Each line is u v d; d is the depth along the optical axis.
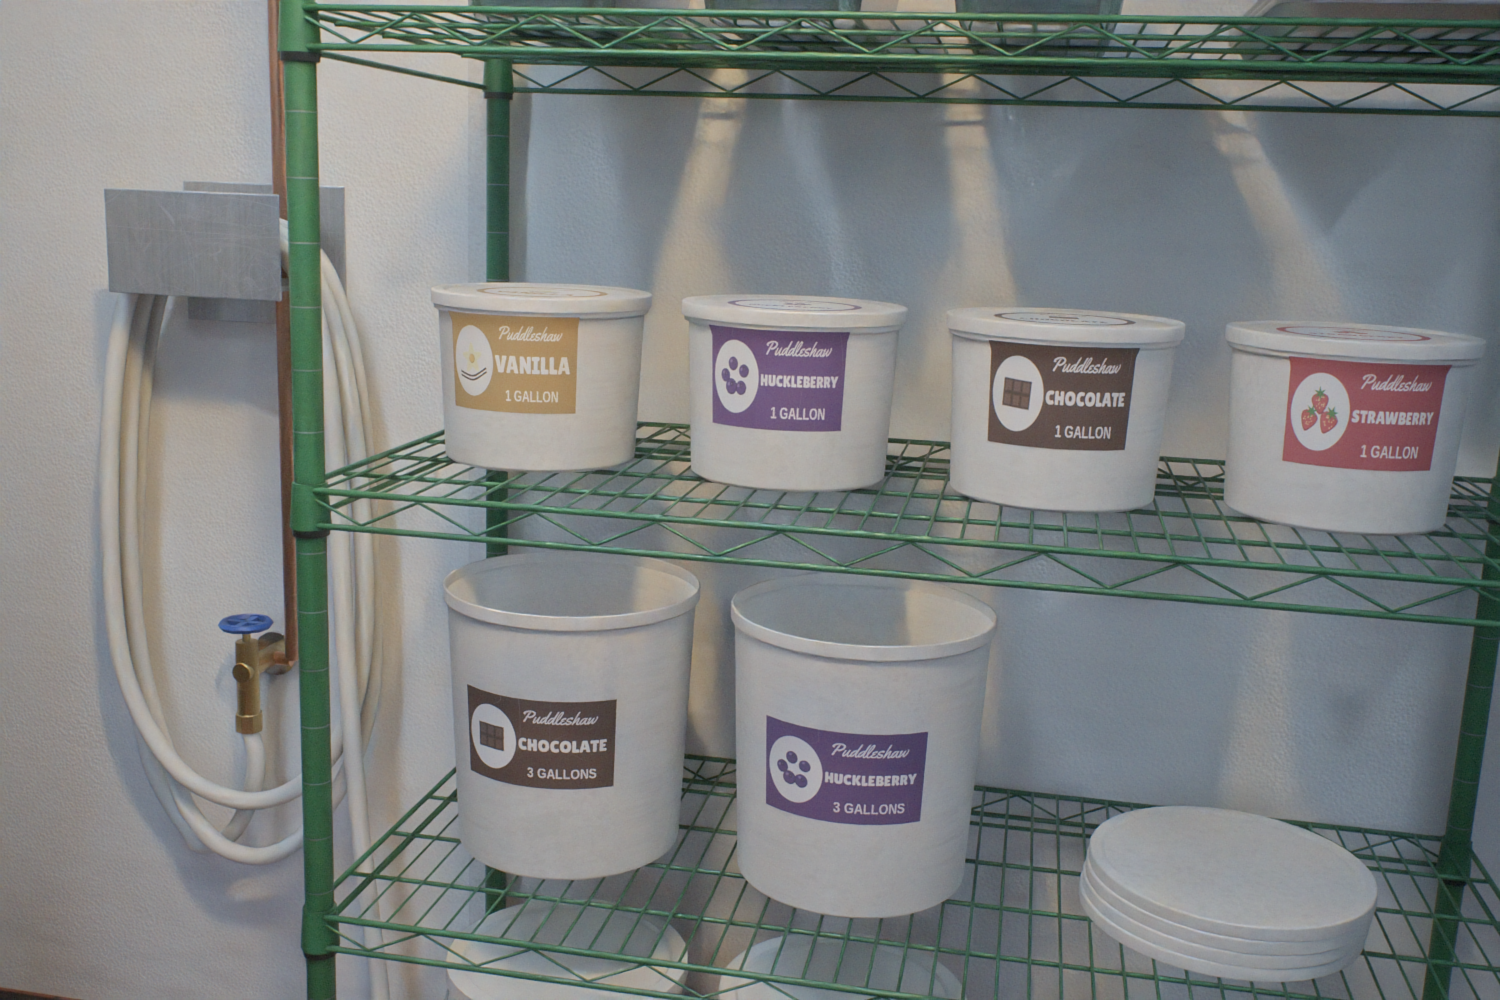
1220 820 1.439
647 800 1.383
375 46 1.130
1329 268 1.485
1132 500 1.234
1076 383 1.191
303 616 1.236
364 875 1.375
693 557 1.158
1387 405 1.148
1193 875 1.318
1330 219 1.476
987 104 1.487
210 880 1.885
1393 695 1.553
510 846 1.366
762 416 1.248
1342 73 1.336
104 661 1.853
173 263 1.563
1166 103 1.454
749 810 1.354
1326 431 1.165
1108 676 1.608
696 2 1.557
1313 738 1.578
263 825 1.854
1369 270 1.478
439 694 1.771
